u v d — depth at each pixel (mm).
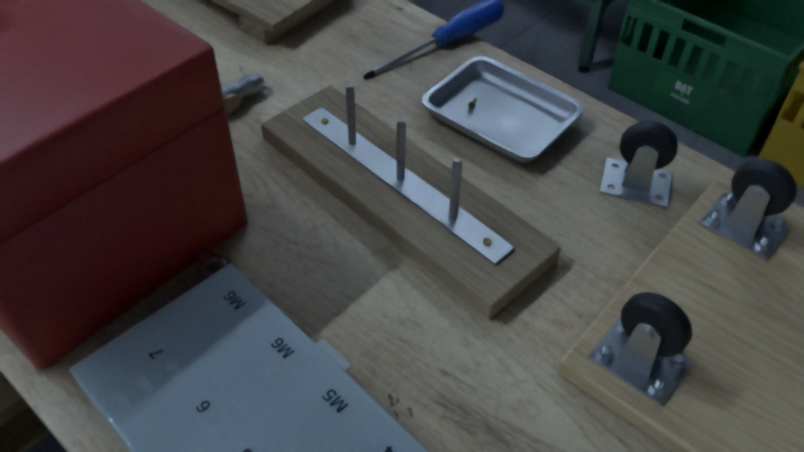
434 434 558
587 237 684
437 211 672
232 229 674
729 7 2343
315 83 826
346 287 645
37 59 538
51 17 572
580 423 564
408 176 701
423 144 763
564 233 687
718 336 594
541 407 573
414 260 665
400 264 662
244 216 678
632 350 560
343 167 712
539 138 764
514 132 770
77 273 562
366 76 829
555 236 684
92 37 556
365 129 747
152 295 639
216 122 590
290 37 882
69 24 566
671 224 695
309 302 635
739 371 574
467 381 587
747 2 2296
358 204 687
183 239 632
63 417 565
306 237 682
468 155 753
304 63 849
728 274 634
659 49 2211
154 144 554
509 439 556
